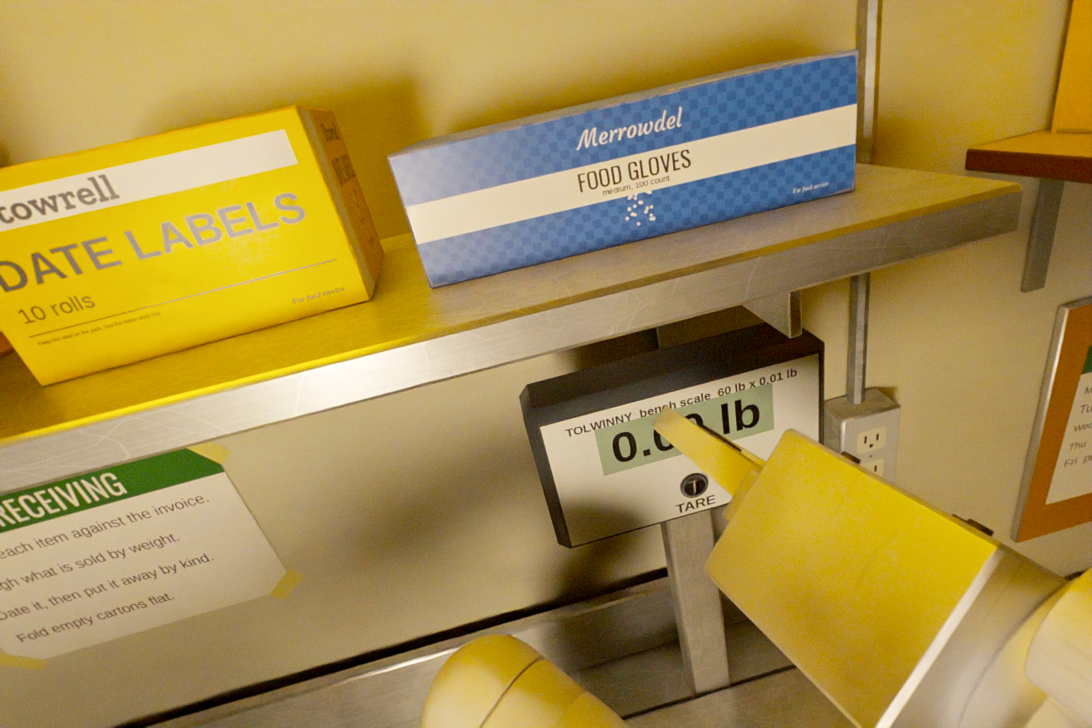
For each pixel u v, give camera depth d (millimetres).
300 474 558
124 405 236
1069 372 656
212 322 290
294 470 555
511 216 288
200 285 281
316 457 553
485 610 677
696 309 255
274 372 237
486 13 421
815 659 145
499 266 299
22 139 406
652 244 291
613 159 282
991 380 659
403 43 420
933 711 137
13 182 247
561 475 391
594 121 273
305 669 669
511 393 560
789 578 158
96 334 279
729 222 299
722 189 295
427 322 252
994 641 139
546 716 246
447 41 425
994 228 263
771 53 467
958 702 143
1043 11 490
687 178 290
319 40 411
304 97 424
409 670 645
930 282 588
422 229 286
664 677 666
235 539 575
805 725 511
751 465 224
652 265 260
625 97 322
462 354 245
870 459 617
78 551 551
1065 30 500
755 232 273
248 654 644
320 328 278
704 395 383
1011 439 706
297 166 270
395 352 239
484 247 293
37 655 594
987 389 664
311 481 563
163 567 575
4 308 265
